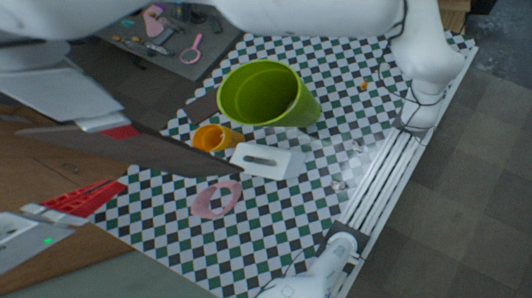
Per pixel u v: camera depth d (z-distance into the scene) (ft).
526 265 4.653
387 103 2.931
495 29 6.272
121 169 4.617
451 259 4.697
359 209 2.449
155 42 3.385
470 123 5.518
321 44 3.192
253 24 0.520
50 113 0.683
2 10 0.374
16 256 0.796
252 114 2.301
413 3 0.781
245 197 2.622
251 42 3.214
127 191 2.654
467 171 5.197
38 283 3.031
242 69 2.097
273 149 2.405
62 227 0.890
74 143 0.969
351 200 2.476
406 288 4.560
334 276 1.686
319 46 3.183
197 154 1.270
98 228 3.353
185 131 2.853
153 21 3.524
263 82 2.387
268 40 3.220
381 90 2.984
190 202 2.612
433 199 5.033
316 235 2.501
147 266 3.932
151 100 5.778
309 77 3.048
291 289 1.418
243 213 2.573
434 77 0.854
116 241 3.715
